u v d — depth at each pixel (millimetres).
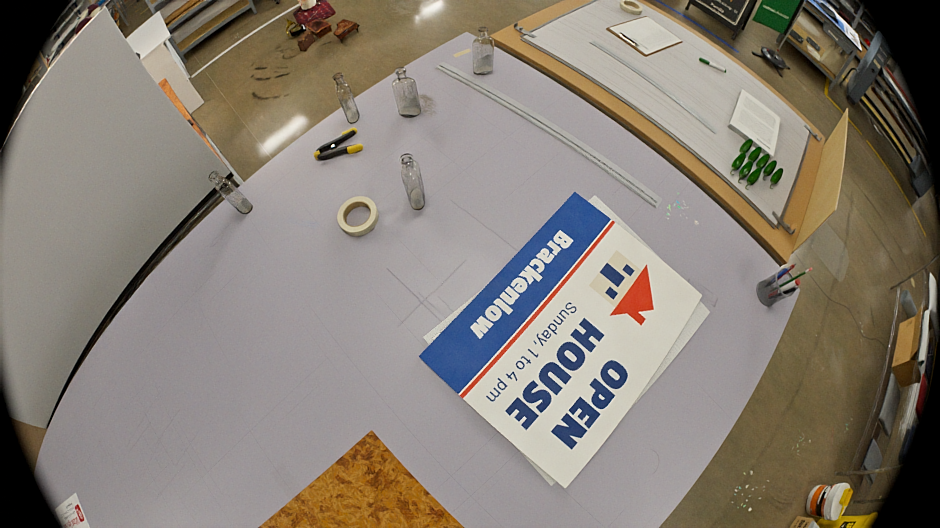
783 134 1092
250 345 865
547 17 1333
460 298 898
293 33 2722
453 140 1078
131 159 845
